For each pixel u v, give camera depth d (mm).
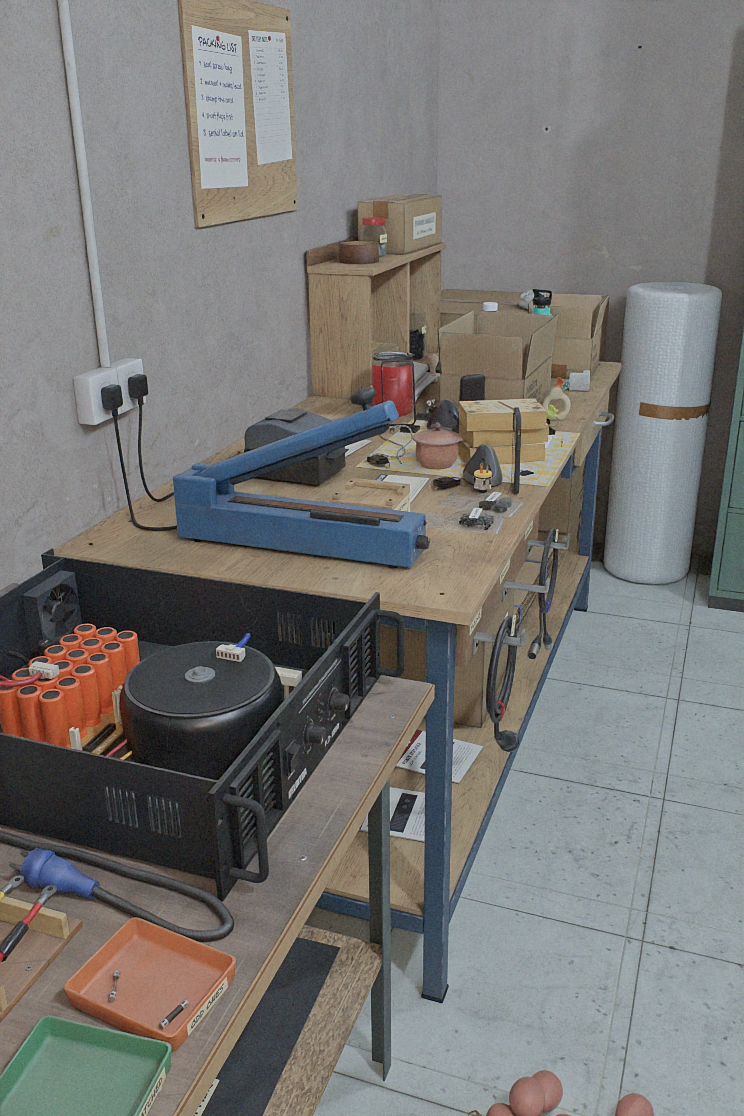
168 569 1714
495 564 1713
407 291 2962
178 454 2195
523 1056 1804
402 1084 1754
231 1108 1385
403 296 2971
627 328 3408
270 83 2363
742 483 3268
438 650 1624
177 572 1709
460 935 2077
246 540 1778
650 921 2108
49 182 1685
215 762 1227
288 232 2580
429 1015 1890
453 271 3830
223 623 1535
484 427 2176
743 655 3163
